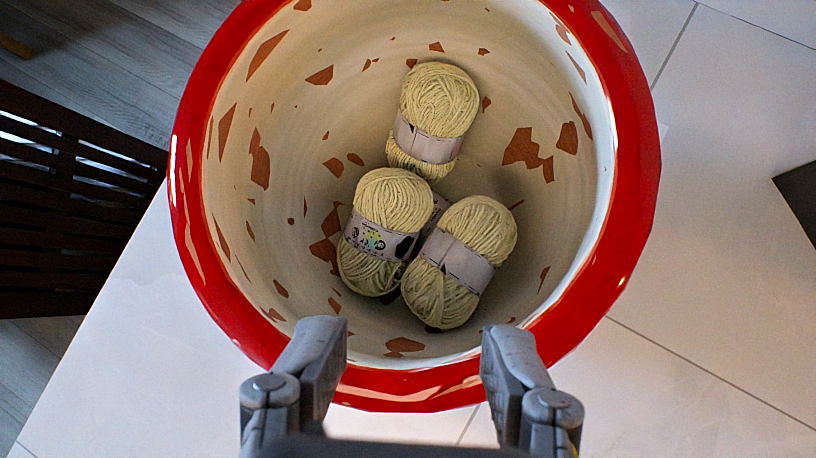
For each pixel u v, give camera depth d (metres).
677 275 0.511
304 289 0.426
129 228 1.394
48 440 0.602
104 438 0.591
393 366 0.291
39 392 1.599
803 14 0.483
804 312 0.488
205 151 0.326
